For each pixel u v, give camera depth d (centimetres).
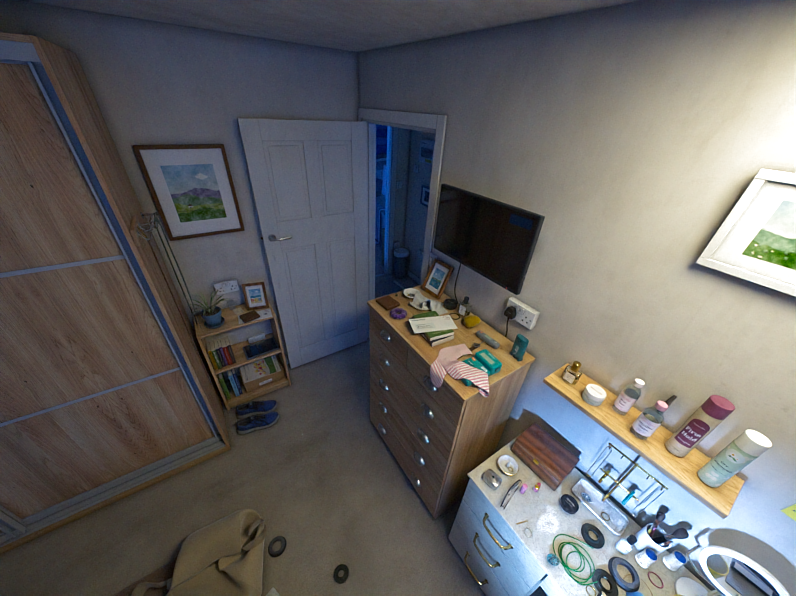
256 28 139.9
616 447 117.8
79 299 128.8
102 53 135.3
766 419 80.4
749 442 75.7
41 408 140.7
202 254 197.3
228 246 203.6
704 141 76.1
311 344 274.1
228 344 212.8
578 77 95.0
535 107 108.4
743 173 72.2
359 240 247.7
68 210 114.0
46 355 132.0
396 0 90.4
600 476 127.2
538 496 124.0
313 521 176.9
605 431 119.8
